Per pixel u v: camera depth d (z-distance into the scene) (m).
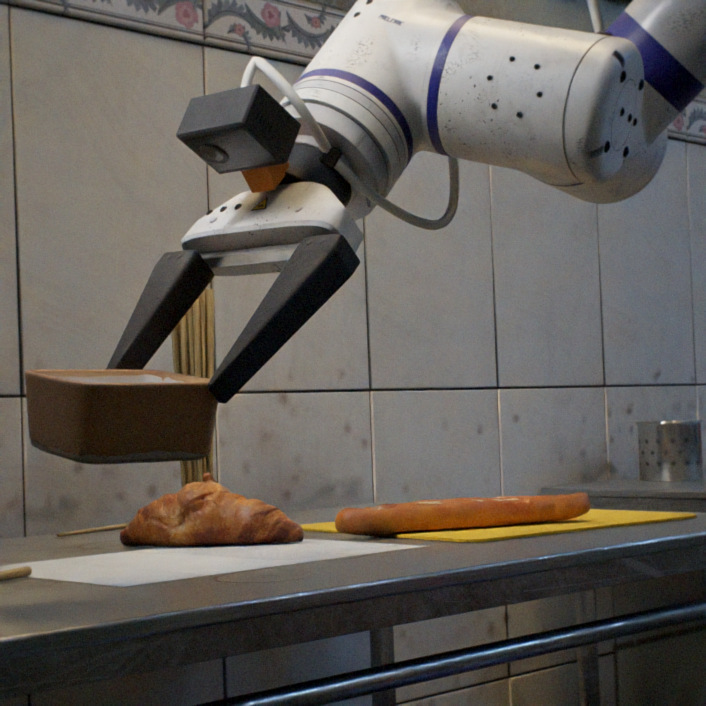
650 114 1.048
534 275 1.995
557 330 2.026
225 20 1.616
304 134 0.949
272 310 0.840
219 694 1.566
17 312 1.412
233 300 1.608
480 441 1.897
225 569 0.992
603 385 2.102
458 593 0.955
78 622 0.754
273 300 0.847
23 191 1.424
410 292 1.814
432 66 0.959
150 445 0.808
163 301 0.929
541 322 2.001
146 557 1.103
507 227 1.958
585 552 1.052
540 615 1.967
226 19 1.617
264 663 1.614
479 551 1.063
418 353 1.819
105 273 1.488
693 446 1.971
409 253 1.816
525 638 1.060
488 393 1.913
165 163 1.550
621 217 2.149
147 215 1.530
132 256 1.513
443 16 0.982
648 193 2.203
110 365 0.902
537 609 1.963
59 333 1.445
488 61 0.943
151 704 1.502
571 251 2.058
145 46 1.540
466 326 1.887
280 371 1.652
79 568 1.037
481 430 1.899
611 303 2.121
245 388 1.614
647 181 1.123
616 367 2.122
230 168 0.930
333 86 0.949
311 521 1.436
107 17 1.502
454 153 0.990
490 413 1.914
